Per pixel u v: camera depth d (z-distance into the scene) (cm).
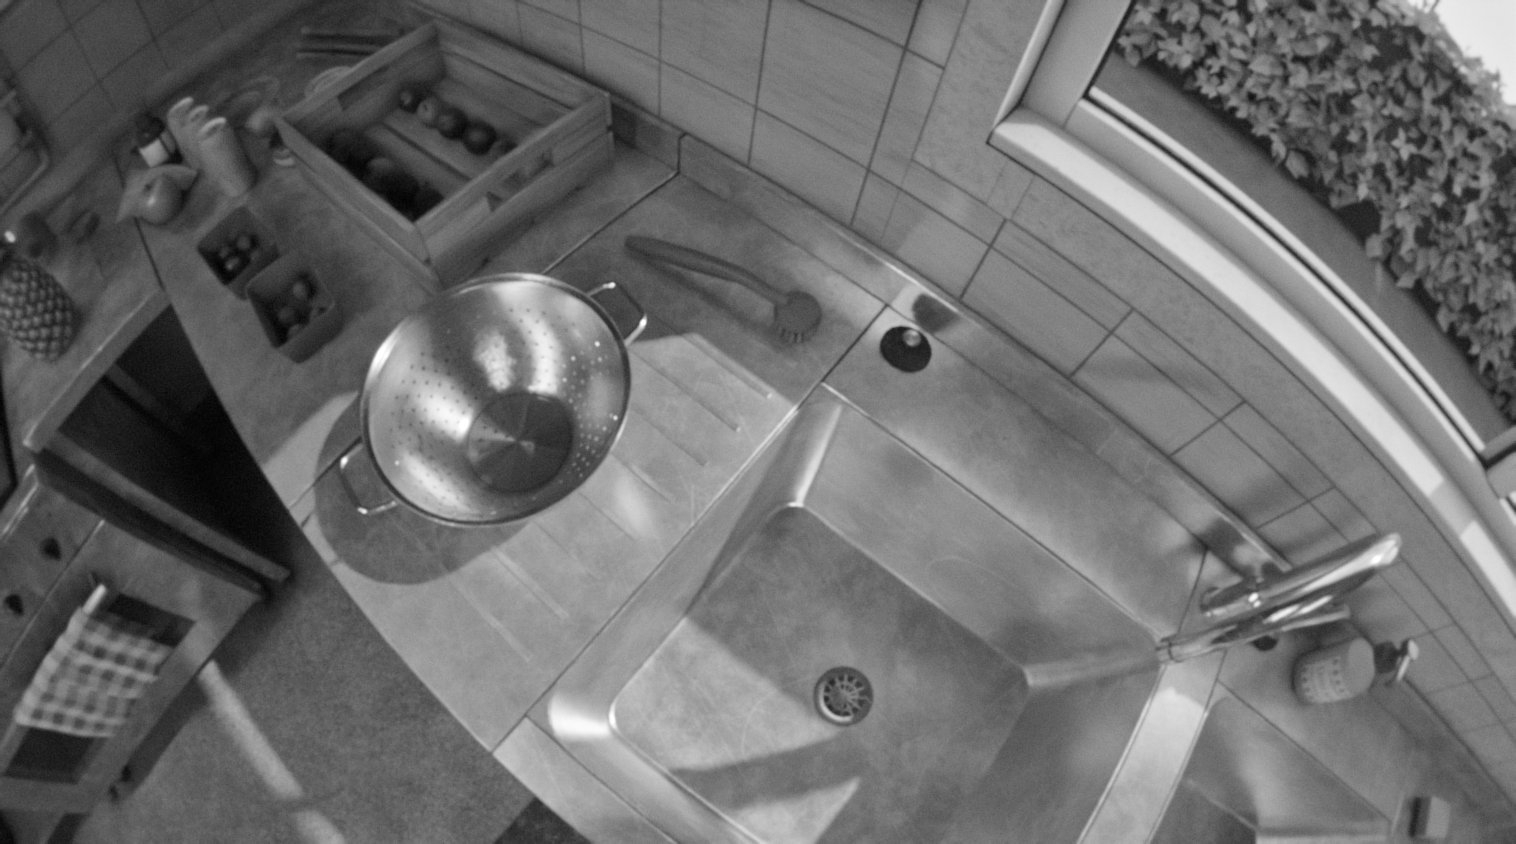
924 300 68.8
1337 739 51.4
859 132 59.9
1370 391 43.1
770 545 86.0
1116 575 60.2
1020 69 45.3
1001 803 64.1
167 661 88.6
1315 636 57.3
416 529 54.6
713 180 77.1
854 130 60.1
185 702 106.8
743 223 77.1
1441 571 39.8
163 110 82.9
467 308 55.1
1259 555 57.5
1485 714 39.6
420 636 50.0
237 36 90.8
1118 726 55.3
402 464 49.6
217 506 133.3
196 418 136.0
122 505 73.5
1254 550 57.6
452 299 53.4
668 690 75.1
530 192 69.1
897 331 70.9
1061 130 52.3
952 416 67.2
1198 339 49.9
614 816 45.1
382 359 49.3
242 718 109.5
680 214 76.8
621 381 52.6
